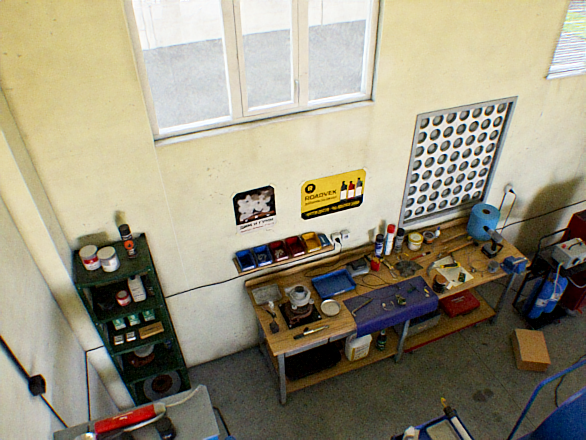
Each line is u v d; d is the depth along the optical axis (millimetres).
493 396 3626
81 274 2620
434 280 3467
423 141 3345
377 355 3790
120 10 2052
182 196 2829
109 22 2067
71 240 2723
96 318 2745
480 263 3646
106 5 2016
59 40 2031
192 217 2958
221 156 2755
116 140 2444
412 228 3881
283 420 3536
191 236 3052
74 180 2493
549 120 3678
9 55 1985
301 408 3613
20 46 1981
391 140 3175
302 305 3145
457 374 3804
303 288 3163
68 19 1991
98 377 3106
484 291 4532
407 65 2833
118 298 2832
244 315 3772
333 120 2892
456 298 4176
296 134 2855
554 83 3425
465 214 4044
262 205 3107
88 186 2548
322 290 3463
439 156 3520
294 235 3406
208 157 2726
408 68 2850
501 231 4232
